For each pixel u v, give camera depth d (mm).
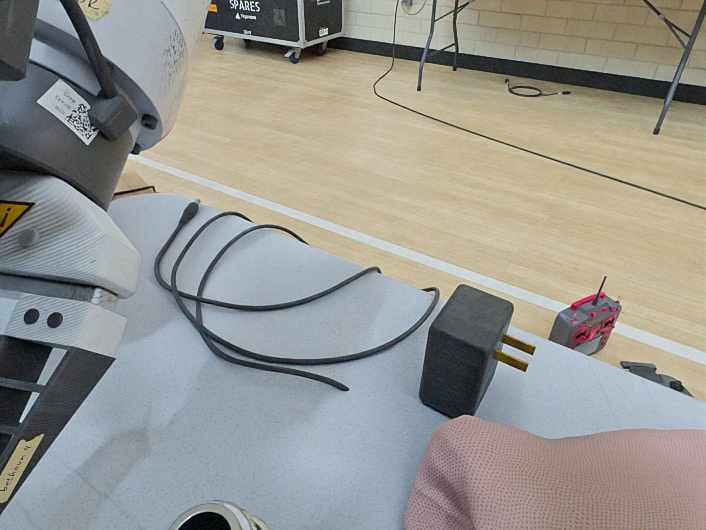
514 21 3332
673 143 2481
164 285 349
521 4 3257
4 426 122
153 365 293
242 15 3747
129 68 157
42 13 140
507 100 3047
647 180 2135
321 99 3055
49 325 127
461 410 253
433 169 2221
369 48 4021
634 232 1785
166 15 171
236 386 280
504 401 272
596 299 1160
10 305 338
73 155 149
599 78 3214
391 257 1652
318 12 3605
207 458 243
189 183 2100
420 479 212
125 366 292
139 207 450
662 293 1498
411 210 1914
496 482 192
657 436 237
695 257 1656
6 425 122
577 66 3260
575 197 2005
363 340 311
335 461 242
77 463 241
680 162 2291
